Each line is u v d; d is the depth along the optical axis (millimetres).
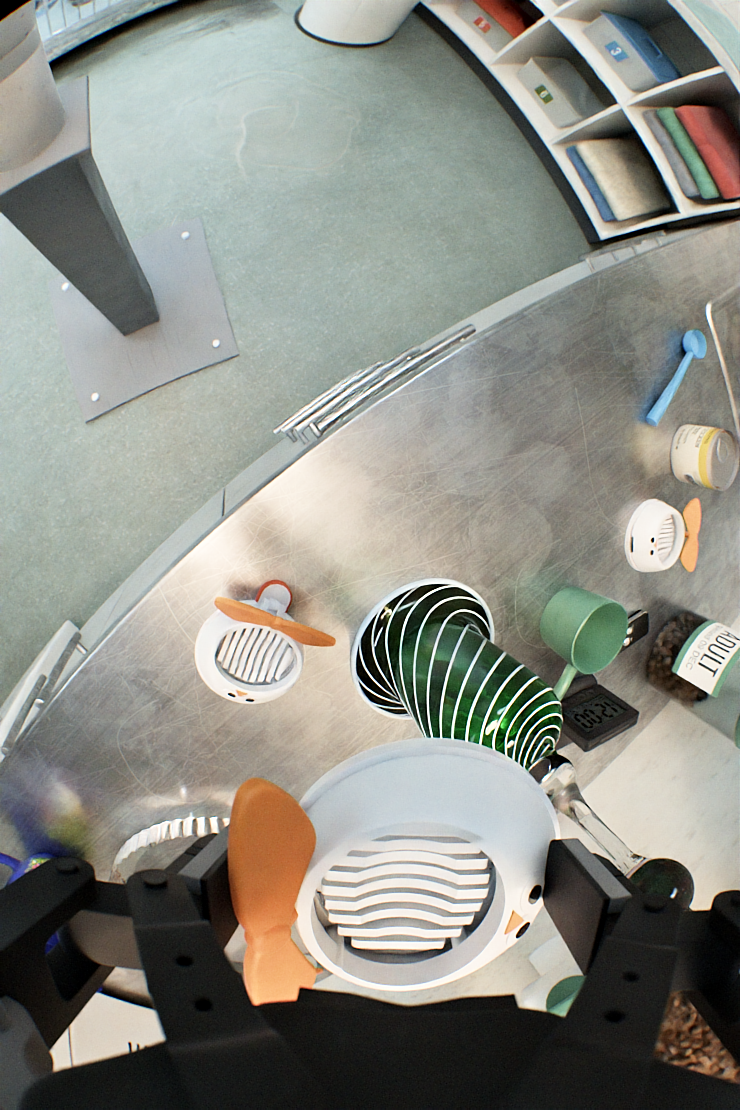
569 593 440
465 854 113
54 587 943
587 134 836
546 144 895
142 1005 439
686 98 506
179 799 352
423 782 104
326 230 906
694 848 476
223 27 365
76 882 52
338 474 317
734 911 57
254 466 866
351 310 1034
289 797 85
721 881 421
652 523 449
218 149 664
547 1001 300
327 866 93
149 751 324
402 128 816
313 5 354
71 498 895
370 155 835
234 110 607
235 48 451
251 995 80
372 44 585
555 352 352
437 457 345
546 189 1065
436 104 797
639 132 648
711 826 483
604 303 352
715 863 443
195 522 775
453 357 318
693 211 772
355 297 1022
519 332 331
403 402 316
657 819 538
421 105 786
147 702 311
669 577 535
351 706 395
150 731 319
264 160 736
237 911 77
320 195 850
